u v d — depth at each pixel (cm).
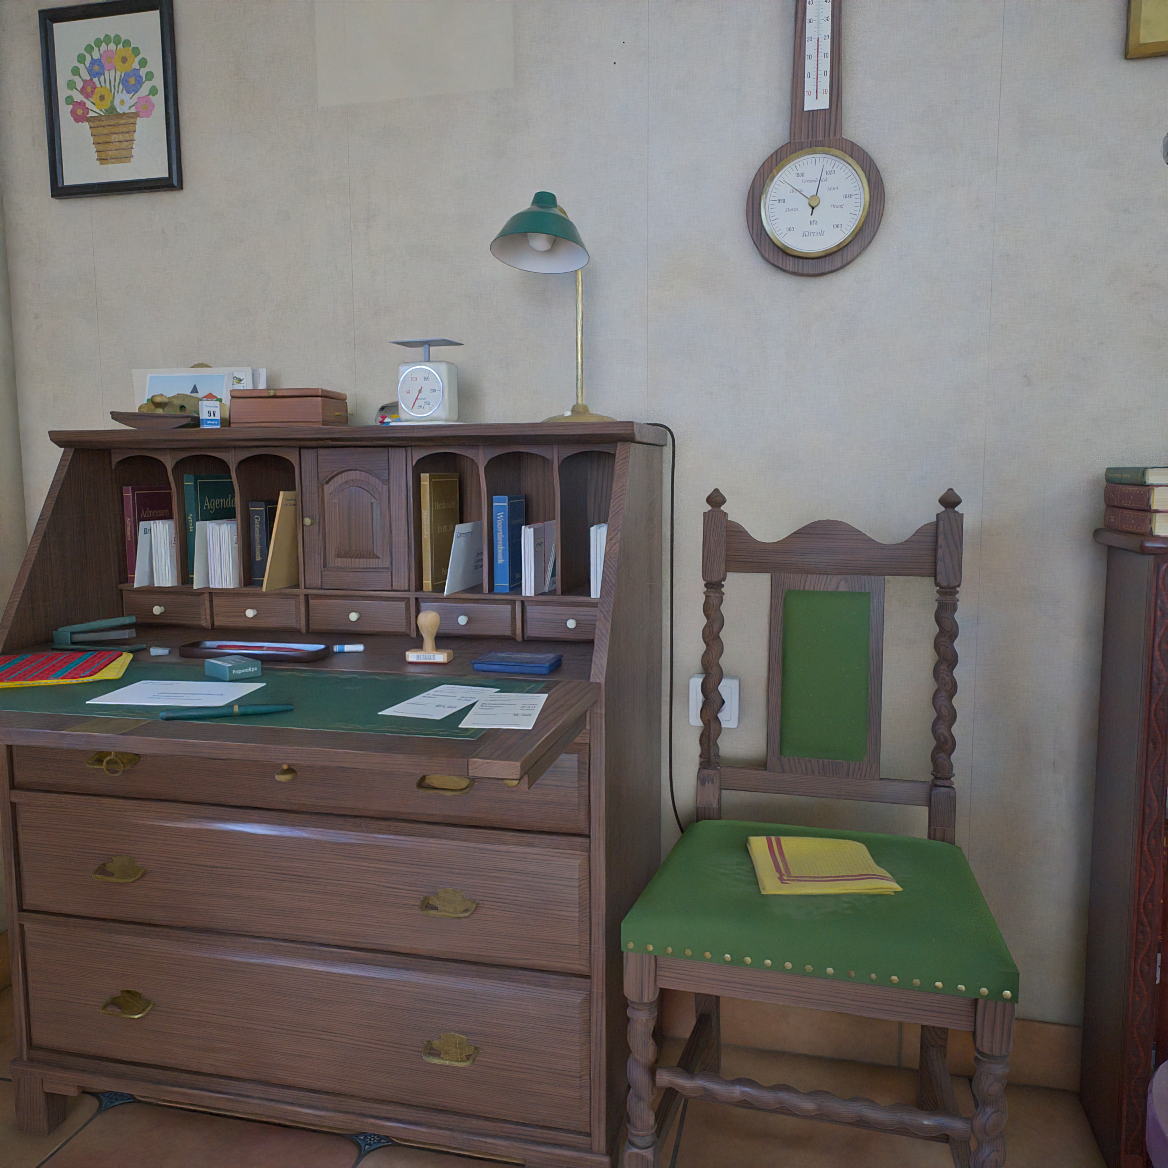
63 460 156.6
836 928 116.9
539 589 152.1
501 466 158.1
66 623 156.3
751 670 165.7
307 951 136.9
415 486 154.0
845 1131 151.1
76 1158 146.4
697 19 156.4
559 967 128.5
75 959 146.6
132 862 142.1
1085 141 145.4
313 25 171.6
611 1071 131.7
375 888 133.3
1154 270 145.1
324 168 174.0
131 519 167.7
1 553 191.5
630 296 163.7
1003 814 158.6
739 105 156.3
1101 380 148.4
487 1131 133.2
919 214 151.8
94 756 140.6
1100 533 145.2
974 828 159.9
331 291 176.3
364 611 157.1
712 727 156.4
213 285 181.7
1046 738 155.8
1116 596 143.9
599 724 123.1
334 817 133.6
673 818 171.9
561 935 127.5
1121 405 148.1
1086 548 151.4
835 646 150.1
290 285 178.0
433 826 130.2
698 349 162.0
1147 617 130.2
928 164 150.8
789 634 152.3
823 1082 163.1
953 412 153.8
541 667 126.2
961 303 151.8
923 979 112.8
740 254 158.8
